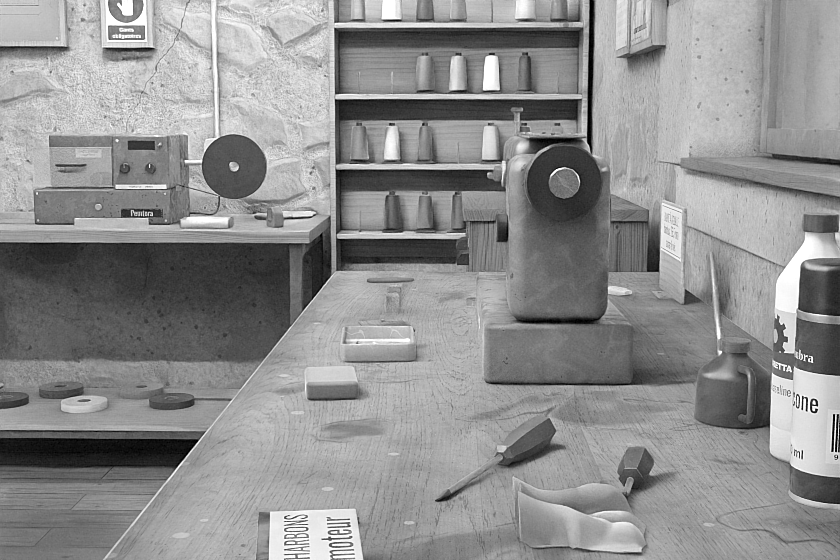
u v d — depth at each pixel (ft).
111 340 14.696
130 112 14.314
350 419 4.070
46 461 13.638
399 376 4.767
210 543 2.863
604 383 4.601
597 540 2.817
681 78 8.290
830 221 3.459
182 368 14.719
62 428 12.758
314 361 5.070
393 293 6.466
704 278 7.556
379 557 2.771
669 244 7.009
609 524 2.839
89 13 14.171
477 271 8.842
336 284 7.522
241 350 14.668
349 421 4.043
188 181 13.623
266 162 12.988
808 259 3.177
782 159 7.493
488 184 14.248
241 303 14.589
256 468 3.489
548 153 4.379
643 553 2.796
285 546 2.558
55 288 14.628
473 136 14.176
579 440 3.799
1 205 14.508
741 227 6.526
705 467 3.499
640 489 3.288
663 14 8.876
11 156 14.425
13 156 14.424
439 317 6.230
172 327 14.653
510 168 4.573
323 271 14.509
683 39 8.223
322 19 14.106
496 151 13.851
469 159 14.214
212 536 2.912
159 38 14.187
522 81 13.739
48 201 12.765
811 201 5.253
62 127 14.361
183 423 12.809
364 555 2.783
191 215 14.132
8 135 14.391
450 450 3.682
